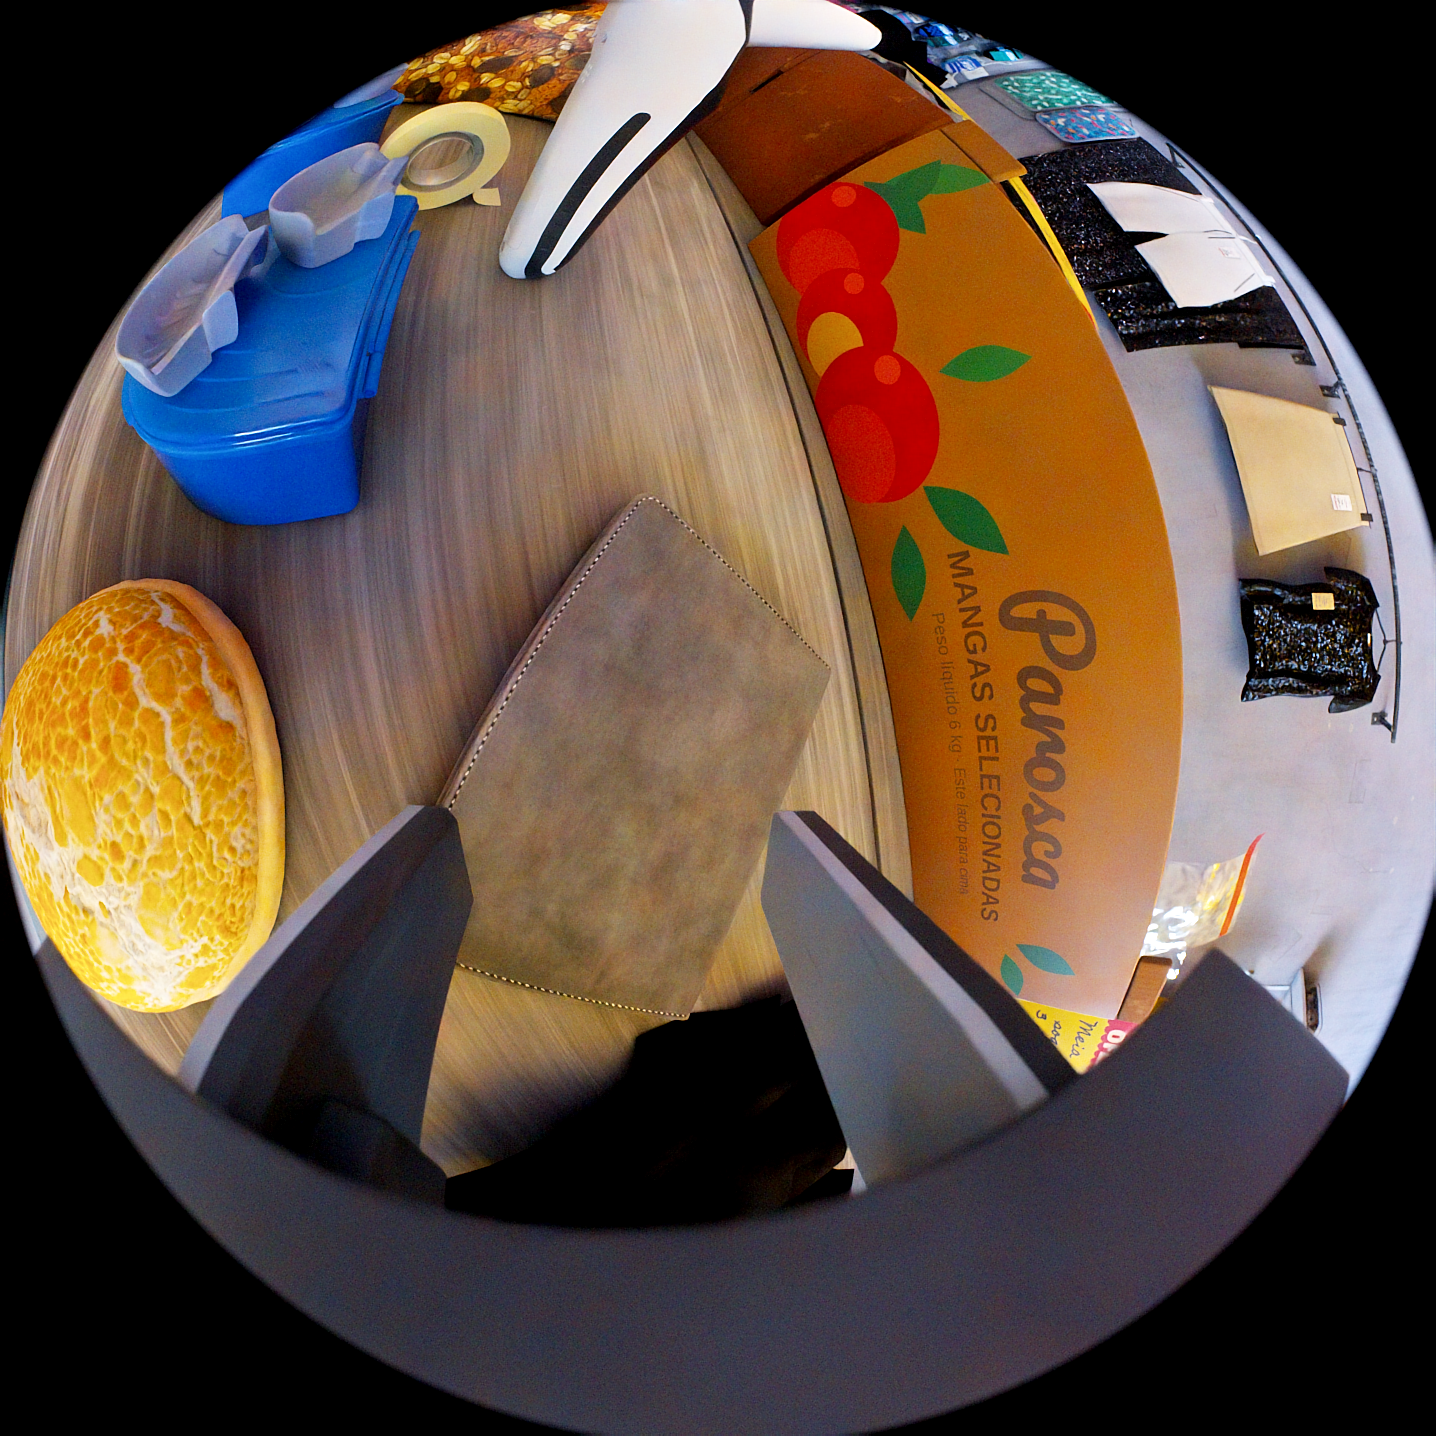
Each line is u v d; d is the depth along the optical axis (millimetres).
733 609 144
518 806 101
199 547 51
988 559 164
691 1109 115
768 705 154
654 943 125
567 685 110
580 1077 119
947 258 108
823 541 197
